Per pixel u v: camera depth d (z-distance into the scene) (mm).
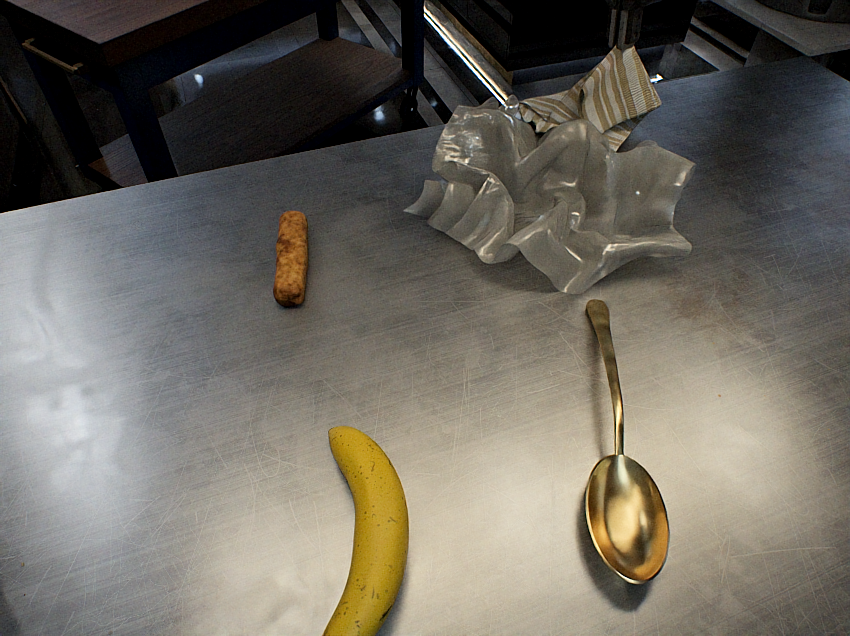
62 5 1484
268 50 2989
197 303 514
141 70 1468
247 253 556
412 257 553
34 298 517
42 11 1460
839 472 410
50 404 445
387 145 677
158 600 354
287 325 498
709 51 3006
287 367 469
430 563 369
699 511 392
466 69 2858
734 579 363
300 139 2050
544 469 412
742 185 630
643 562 360
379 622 324
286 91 2271
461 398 450
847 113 731
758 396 452
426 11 3314
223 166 1944
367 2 3396
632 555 367
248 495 398
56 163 2335
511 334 492
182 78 2795
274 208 601
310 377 463
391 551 336
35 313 506
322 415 440
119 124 2526
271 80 2329
